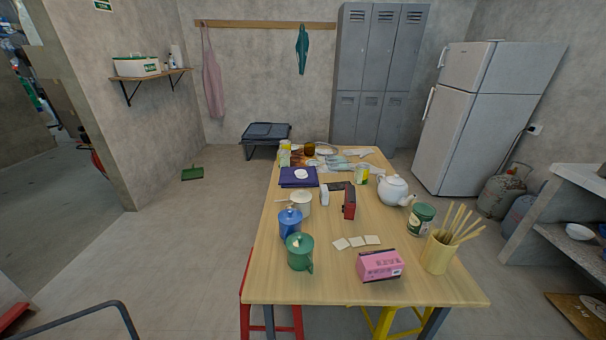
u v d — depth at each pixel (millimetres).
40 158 3027
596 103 1541
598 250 1252
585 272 1584
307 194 953
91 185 2478
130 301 1374
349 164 1396
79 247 1728
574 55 1671
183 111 2859
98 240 1792
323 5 2665
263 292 674
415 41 2461
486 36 2483
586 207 1377
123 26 1888
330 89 3143
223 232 1892
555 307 1387
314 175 1213
